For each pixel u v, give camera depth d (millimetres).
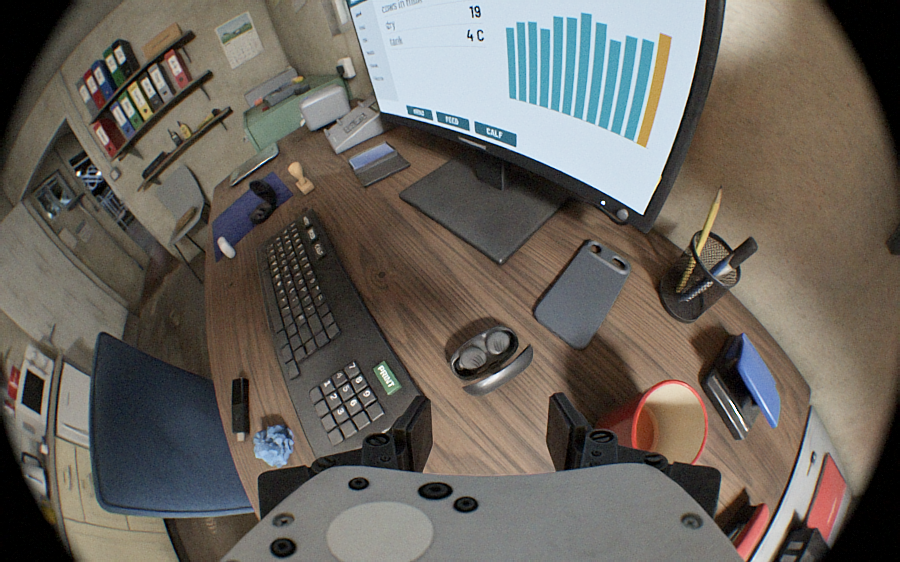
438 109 342
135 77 523
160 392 345
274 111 805
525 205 397
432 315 331
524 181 431
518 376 274
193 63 907
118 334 1127
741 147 161
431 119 370
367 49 336
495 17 176
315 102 699
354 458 80
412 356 305
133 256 1819
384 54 322
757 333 217
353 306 336
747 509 87
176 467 253
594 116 191
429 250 391
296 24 882
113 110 496
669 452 154
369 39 312
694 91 104
